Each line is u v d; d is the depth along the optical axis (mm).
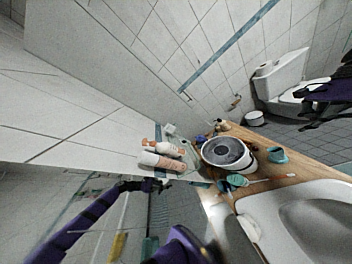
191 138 961
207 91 983
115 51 394
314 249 294
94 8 506
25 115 185
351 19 739
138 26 579
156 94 560
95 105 369
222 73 874
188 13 575
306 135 936
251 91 1079
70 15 312
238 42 723
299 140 949
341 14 706
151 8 538
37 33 327
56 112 235
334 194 272
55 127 204
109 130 309
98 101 408
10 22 452
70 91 336
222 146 369
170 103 621
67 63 396
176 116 712
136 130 430
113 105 473
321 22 721
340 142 775
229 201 441
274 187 372
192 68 800
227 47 734
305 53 732
